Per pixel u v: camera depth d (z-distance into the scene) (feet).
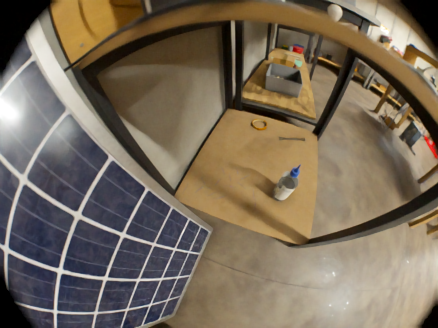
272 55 4.943
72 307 0.256
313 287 1.544
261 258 1.880
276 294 1.576
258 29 2.934
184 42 1.069
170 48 0.965
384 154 2.754
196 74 1.545
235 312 1.473
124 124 0.858
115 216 0.676
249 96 2.870
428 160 2.577
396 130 3.503
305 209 1.756
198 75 1.592
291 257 1.844
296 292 1.549
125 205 0.741
